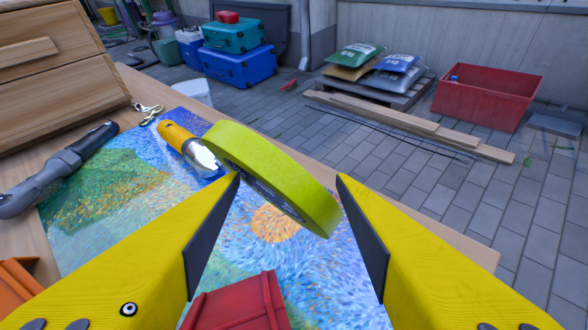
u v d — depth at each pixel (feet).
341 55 6.744
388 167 4.834
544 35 5.359
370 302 0.855
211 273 0.983
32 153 1.752
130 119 1.984
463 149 4.974
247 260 1.010
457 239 0.996
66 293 0.203
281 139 5.829
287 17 7.832
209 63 8.389
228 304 0.765
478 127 5.478
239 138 0.507
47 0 1.546
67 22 1.645
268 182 0.483
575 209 3.806
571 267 3.209
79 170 1.552
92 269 0.232
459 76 6.311
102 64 1.863
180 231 0.303
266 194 0.794
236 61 7.364
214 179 1.378
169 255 0.257
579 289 3.020
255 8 8.634
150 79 2.578
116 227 1.196
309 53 7.996
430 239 0.296
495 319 0.188
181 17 12.355
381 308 0.838
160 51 9.831
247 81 7.836
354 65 6.405
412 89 6.374
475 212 3.929
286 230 1.096
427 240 0.294
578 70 5.296
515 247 3.465
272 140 1.601
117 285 0.213
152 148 1.653
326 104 6.819
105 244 1.130
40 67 1.636
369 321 0.814
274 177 0.476
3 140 1.645
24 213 1.327
